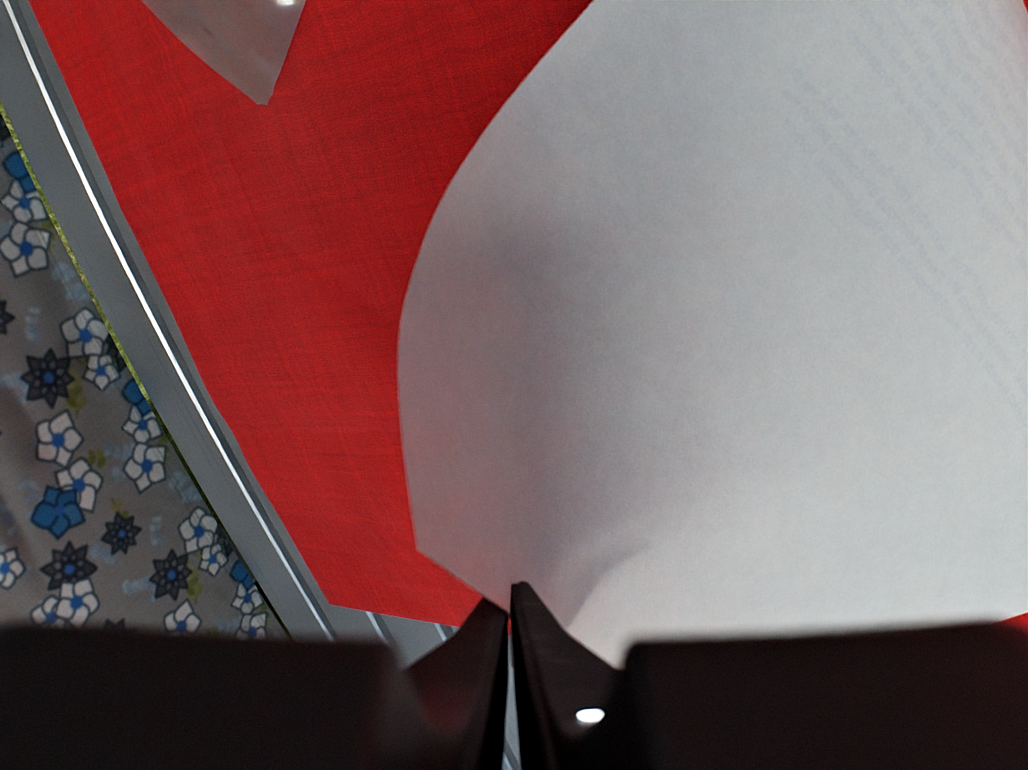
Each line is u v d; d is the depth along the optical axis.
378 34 0.226
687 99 0.135
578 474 0.156
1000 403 0.160
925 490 0.175
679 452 0.163
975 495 0.174
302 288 0.300
